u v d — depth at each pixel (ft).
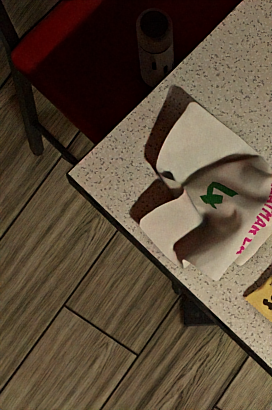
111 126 4.231
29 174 5.830
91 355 5.636
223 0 4.343
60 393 5.593
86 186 3.246
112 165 3.261
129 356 5.639
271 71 3.329
